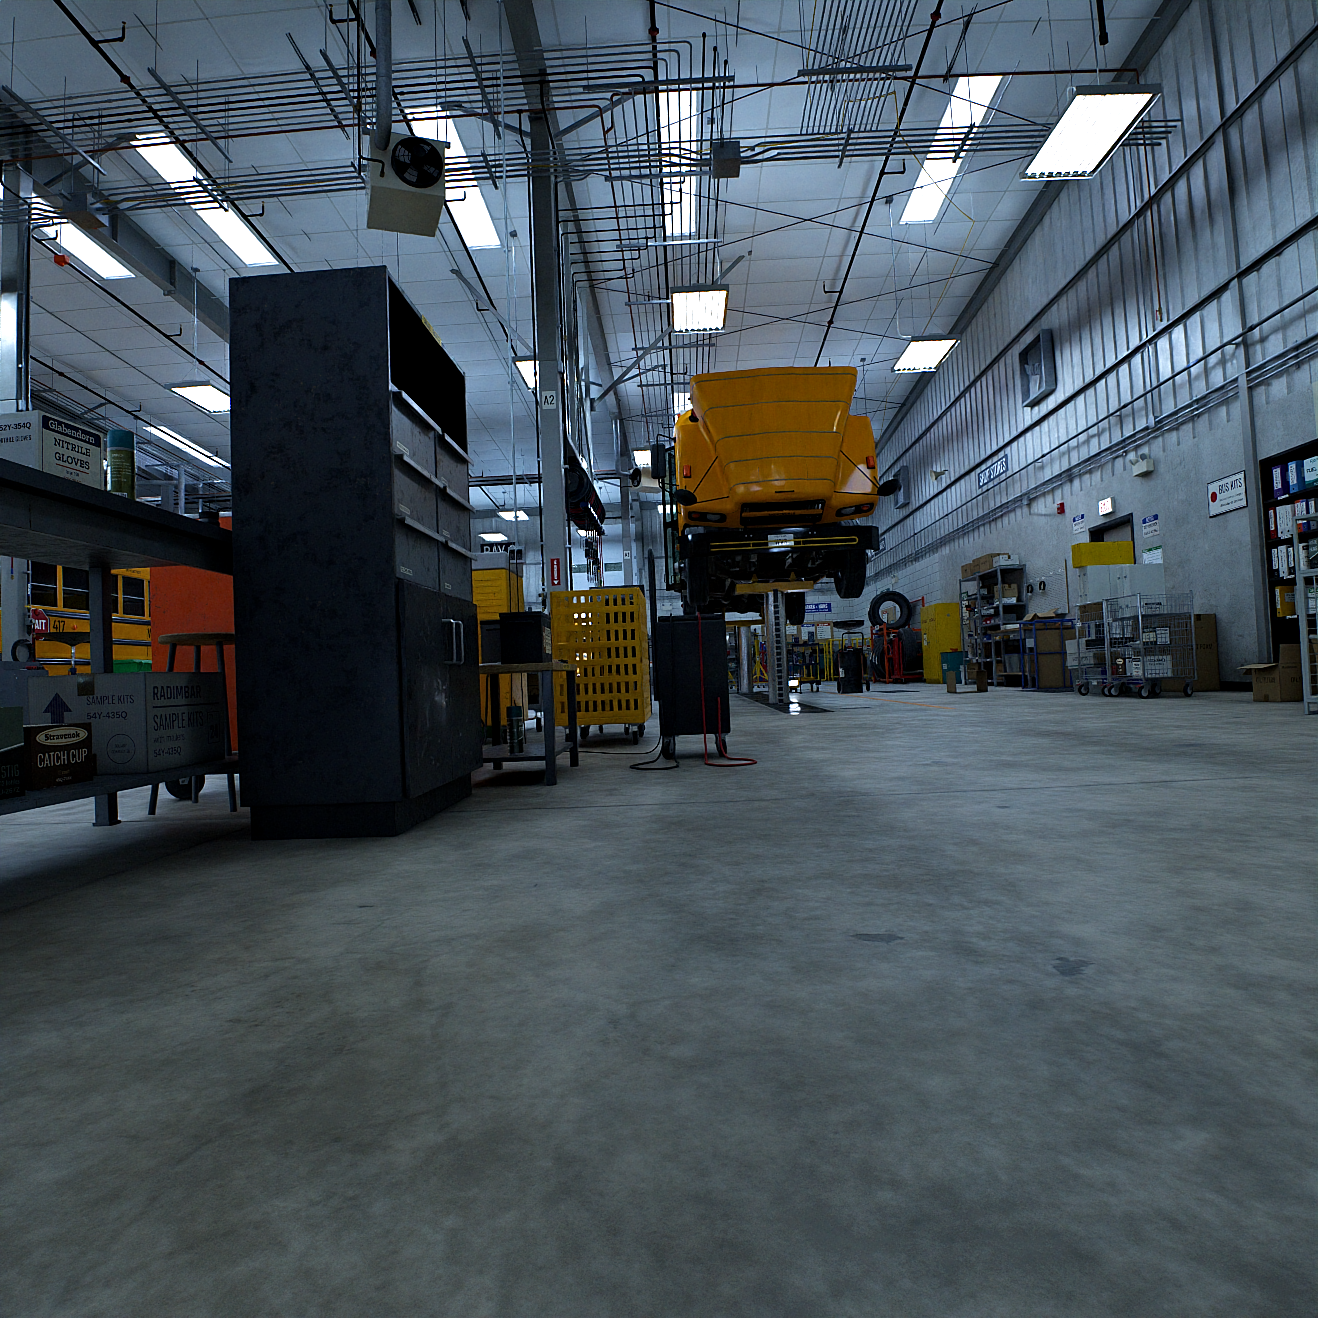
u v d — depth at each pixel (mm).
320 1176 722
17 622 9541
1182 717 5415
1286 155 7278
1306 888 1441
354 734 2395
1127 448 10296
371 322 2427
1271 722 4717
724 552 10103
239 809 3081
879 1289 560
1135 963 1141
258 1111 840
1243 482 8182
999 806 2451
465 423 3304
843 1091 838
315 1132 797
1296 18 7019
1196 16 8368
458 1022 1056
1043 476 12905
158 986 1217
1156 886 1516
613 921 1475
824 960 1226
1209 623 8742
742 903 1554
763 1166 715
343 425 2421
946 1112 787
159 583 3402
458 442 3302
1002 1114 777
